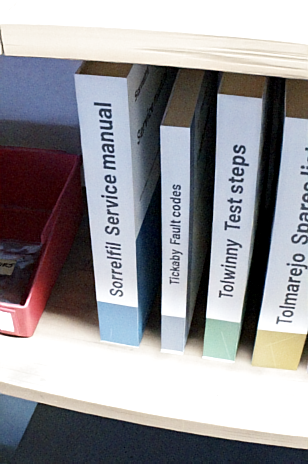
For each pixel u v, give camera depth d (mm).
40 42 313
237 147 377
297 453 708
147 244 493
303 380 464
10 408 1047
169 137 390
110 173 423
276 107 568
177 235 434
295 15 286
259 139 369
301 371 471
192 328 526
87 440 776
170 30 285
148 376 493
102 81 384
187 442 752
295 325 445
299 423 433
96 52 305
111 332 518
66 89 639
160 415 463
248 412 450
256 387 467
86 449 765
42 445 778
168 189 414
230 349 482
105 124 402
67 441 779
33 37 312
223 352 487
